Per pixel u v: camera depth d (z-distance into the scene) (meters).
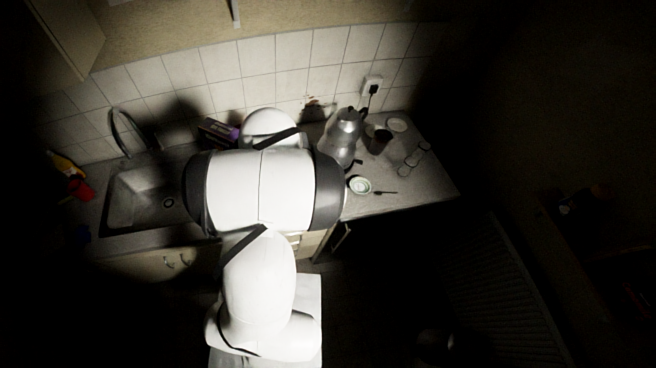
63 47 0.482
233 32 0.747
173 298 1.719
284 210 0.251
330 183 0.241
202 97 0.955
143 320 1.661
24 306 1.063
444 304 1.533
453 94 1.107
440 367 1.365
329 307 1.602
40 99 0.807
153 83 0.859
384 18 0.752
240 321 0.301
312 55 0.854
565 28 0.625
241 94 0.972
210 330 0.429
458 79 1.021
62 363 1.213
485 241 1.079
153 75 0.830
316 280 0.825
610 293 0.585
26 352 1.015
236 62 0.841
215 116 1.055
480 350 1.072
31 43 0.437
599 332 0.674
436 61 0.926
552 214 0.728
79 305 1.446
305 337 0.410
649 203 0.528
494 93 0.962
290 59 0.858
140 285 1.785
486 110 1.025
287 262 0.247
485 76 0.983
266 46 0.801
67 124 0.939
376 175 0.993
